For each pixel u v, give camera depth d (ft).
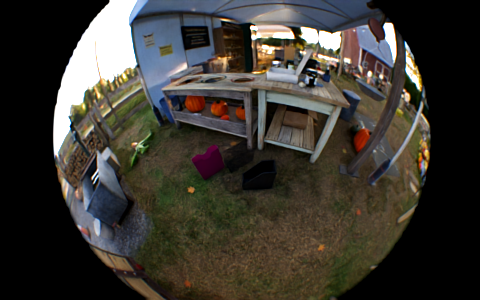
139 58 3.670
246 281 1.220
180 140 5.052
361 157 2.407
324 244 1.630
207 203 2.987
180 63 6.421
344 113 5.201
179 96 6.786
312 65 3.279
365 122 5.129
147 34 3.262
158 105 6.002
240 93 2.982
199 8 4.795
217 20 7.388
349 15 2.157
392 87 0.896
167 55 5.245
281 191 3.129
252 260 1.732
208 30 7.181
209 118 4.146
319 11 4.570
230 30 8.813
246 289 0.999
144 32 3.012
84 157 2.675
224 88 3.024
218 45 8.265
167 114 5.858
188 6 3.917
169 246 1.833
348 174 3.011
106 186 1.567
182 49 6.033
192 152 4.494
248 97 2.941
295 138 3.787
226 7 6.036
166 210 2.707
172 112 5.024
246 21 10.963
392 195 1.382
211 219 2.617
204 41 7.284
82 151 2.452
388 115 1.246
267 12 9.046
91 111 3.554
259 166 3.036
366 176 2.675
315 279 0.806
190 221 2.556
